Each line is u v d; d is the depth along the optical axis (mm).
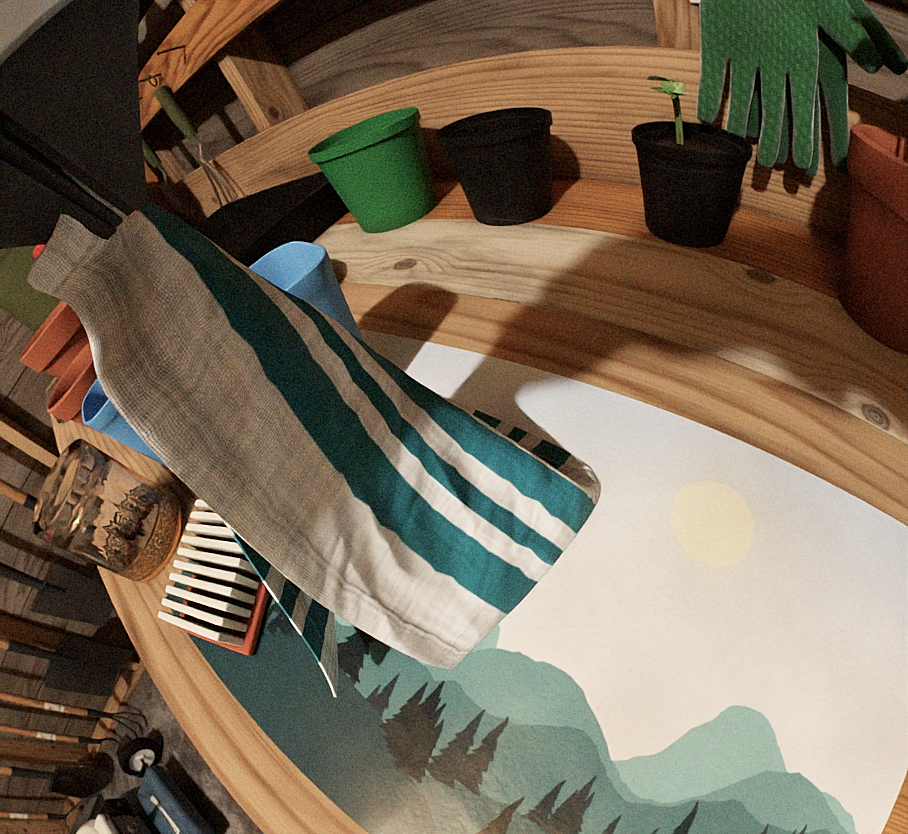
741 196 226
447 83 272
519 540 144
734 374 174
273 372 83
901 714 78
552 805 121
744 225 221
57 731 1023
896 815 59
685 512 155
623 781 117
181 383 61
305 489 96
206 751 173
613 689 135
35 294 420
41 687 950
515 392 211
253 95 374
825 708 98
